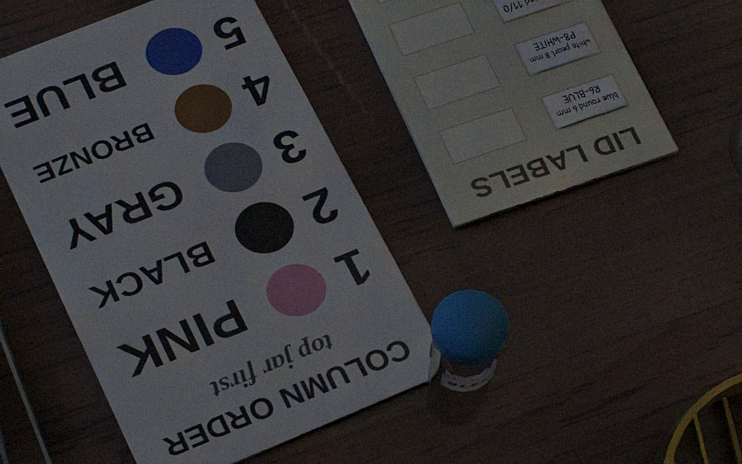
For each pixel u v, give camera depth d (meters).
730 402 0.433
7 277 0.447
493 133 0.457
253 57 0.467
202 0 0.474
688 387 0.434
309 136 0.459
